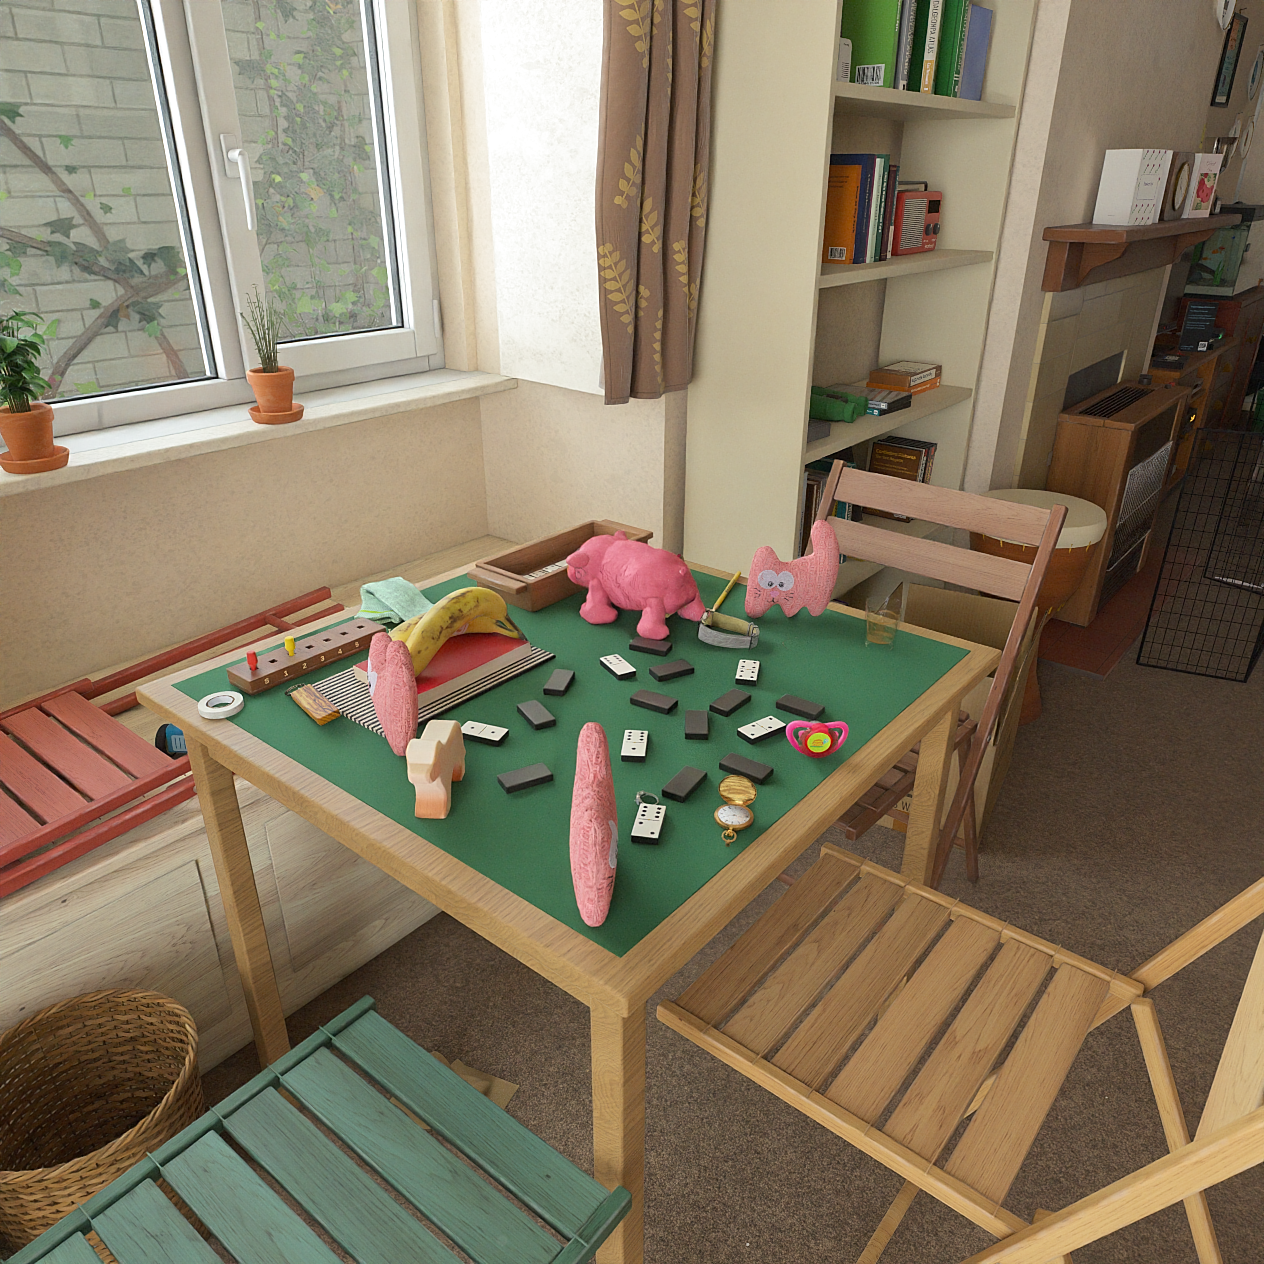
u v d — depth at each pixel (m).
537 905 0.794
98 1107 1.314
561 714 1.075
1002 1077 0.942
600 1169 0.873
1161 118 2.811
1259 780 2.242
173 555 1.804
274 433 1.747
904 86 1.871
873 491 1.683
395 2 1.895
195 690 1.122
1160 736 2.417
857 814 1.325
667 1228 1.285
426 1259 0.781
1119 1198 0.693
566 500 2.207
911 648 1.228
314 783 0.953
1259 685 2.661
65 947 1.260
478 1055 1.536
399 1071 0.943
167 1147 0.866
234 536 1.889
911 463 2.484
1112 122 2.492
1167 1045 1.558
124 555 1.733
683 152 1.626
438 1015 1.608
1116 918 1.824
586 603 1.288
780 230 1.703
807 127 1.611
